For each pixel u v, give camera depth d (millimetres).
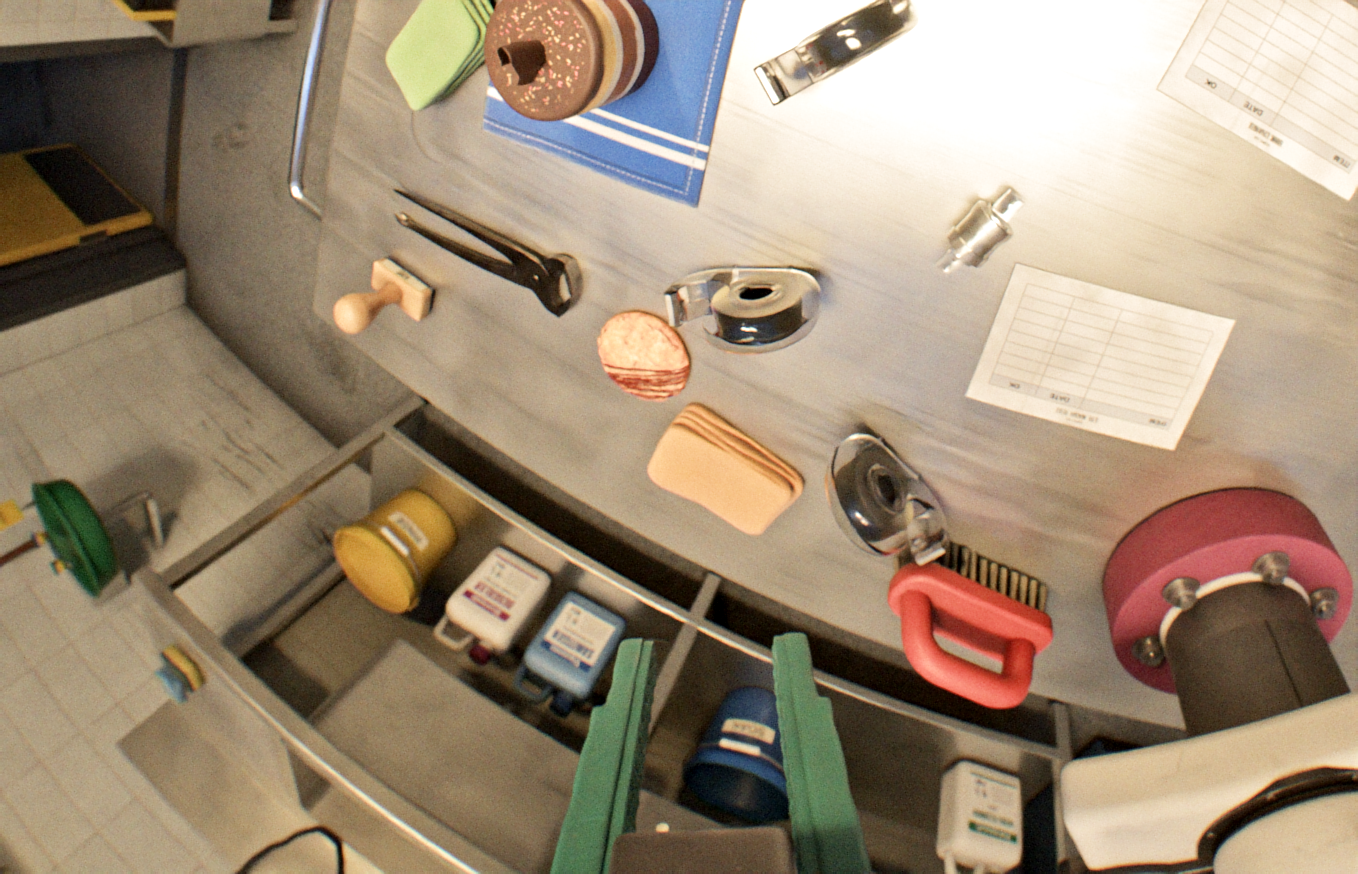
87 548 794
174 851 476
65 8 1299
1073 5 358
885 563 389
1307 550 284
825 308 394
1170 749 203
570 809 86
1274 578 276
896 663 1290
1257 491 329
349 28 1587
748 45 401
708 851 63
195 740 702
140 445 1299
